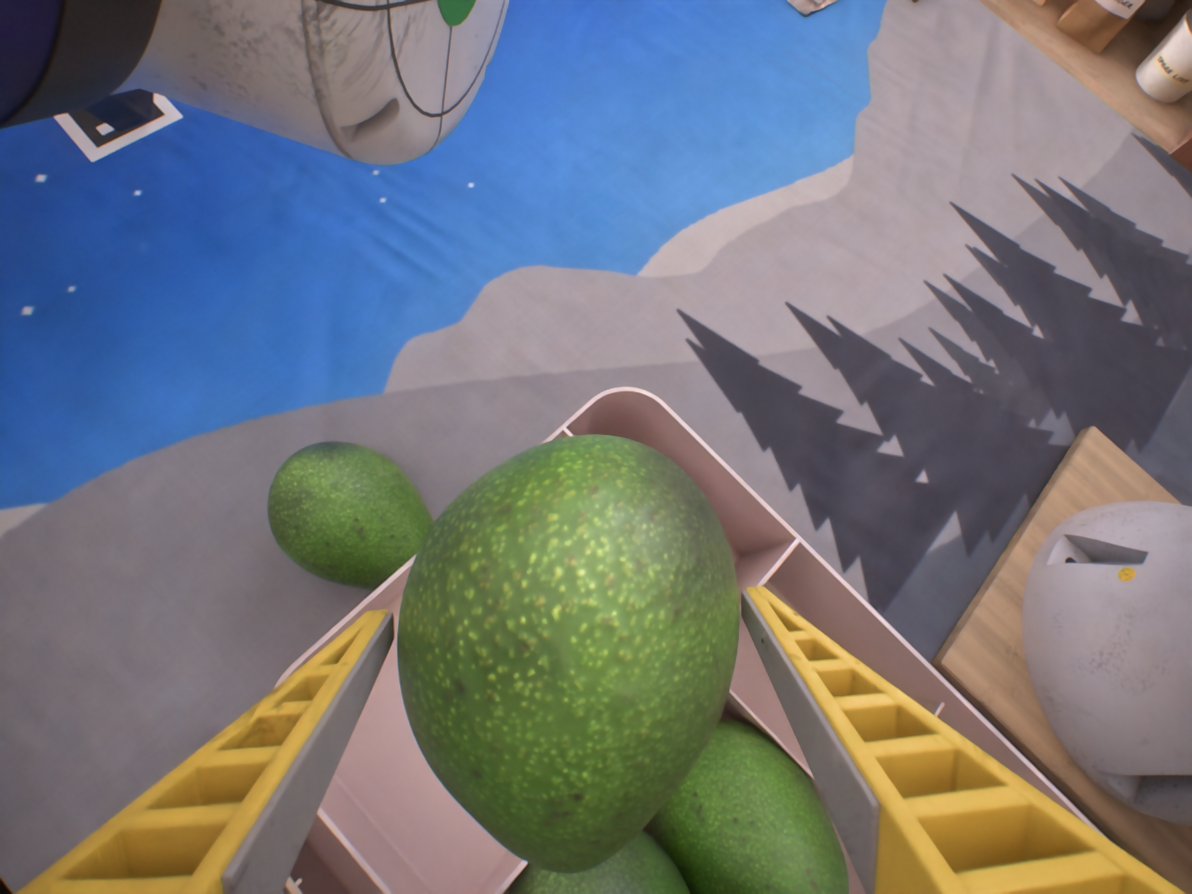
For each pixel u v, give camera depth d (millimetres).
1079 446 481
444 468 402
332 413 401
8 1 78
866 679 100
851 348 488
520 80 519
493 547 106
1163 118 1234
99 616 341
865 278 514
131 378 386
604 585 103
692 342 465
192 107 456
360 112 125
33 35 85
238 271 421
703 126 537
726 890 241
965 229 552
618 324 459
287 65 112
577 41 545
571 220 482
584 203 489
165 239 419
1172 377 538
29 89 92
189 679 339
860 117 575
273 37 108
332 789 245
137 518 361
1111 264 570
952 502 459
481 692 102
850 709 93
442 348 429
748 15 594
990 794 75
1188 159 1211
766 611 124
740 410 454
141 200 426
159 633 344
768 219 516
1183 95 1239
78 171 424
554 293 458
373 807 254
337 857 282
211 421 386
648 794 114
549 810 109
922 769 83
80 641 335
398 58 126
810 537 431
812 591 326
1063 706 388
